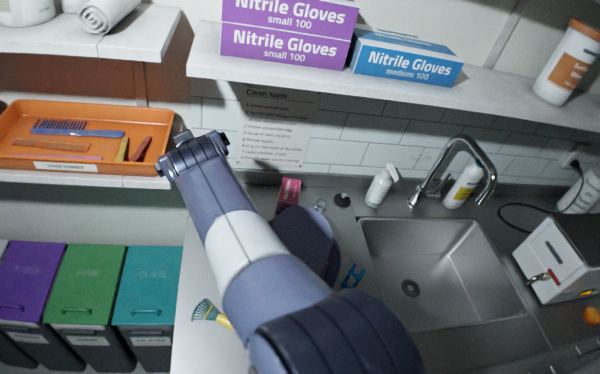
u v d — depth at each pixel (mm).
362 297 215
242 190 378
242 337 234
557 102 809
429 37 827
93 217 1081
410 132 1029
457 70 688
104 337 1022
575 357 1177
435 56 659
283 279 246
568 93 792
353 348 181
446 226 1171
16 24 480
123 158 695
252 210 345
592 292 974
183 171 419
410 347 189
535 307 943
